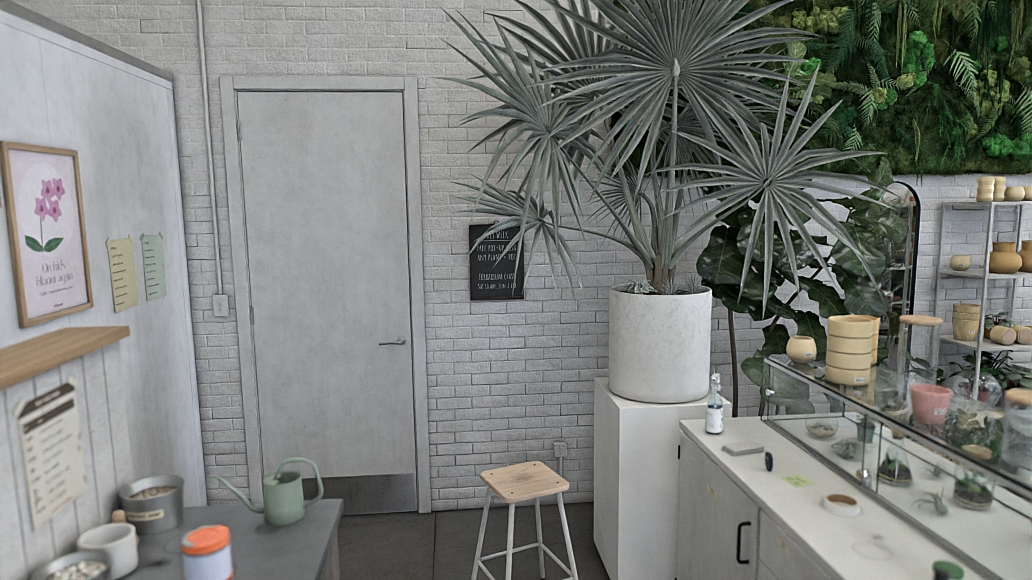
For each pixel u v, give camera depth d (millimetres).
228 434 3642
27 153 2166
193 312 3533
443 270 3635
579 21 2662
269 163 3468
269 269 3544
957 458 1609
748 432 2513
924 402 1791
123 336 1850
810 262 3178
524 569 3215
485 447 3802
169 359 3240
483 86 2577
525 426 3808
